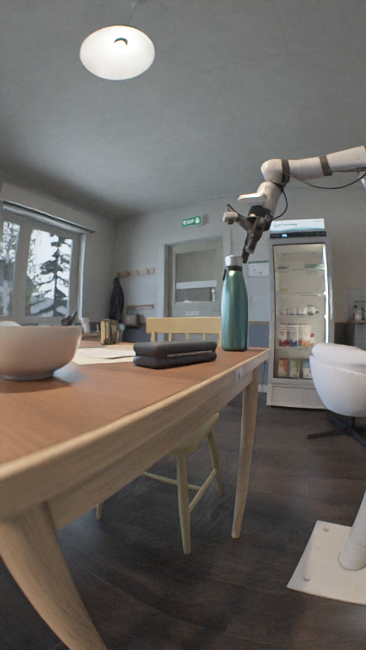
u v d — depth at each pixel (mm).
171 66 1091
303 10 455
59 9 440
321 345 1592
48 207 2731
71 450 117
